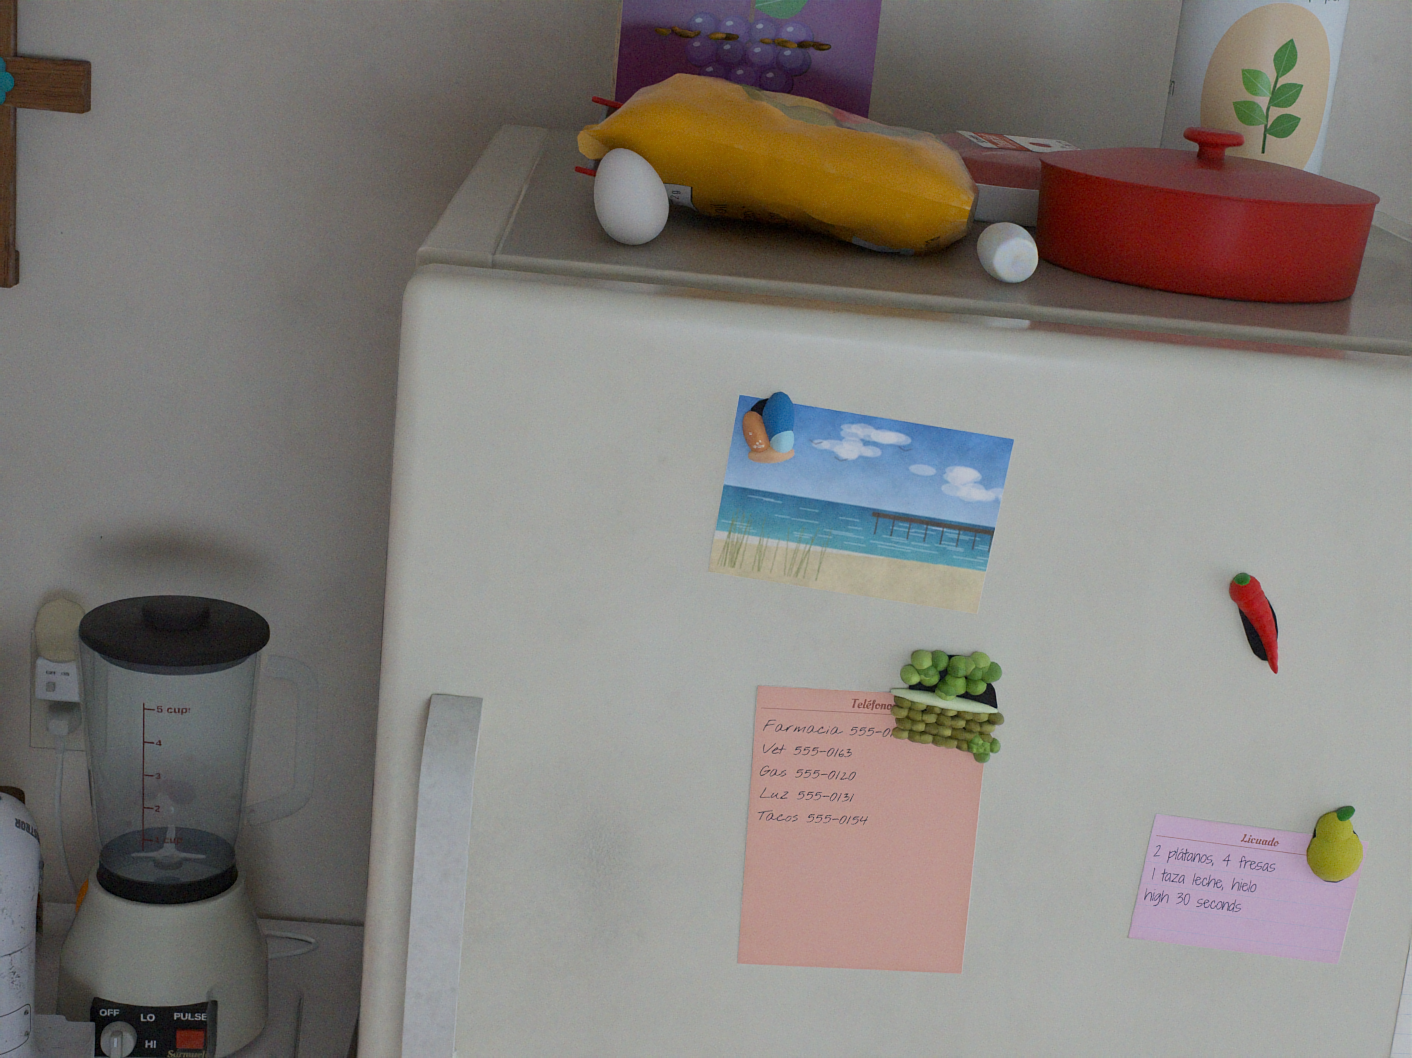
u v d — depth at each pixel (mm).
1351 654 1230
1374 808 1257
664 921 1263
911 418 1183
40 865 1620
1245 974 1285
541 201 1438
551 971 1270
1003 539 1204
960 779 1243
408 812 1239
